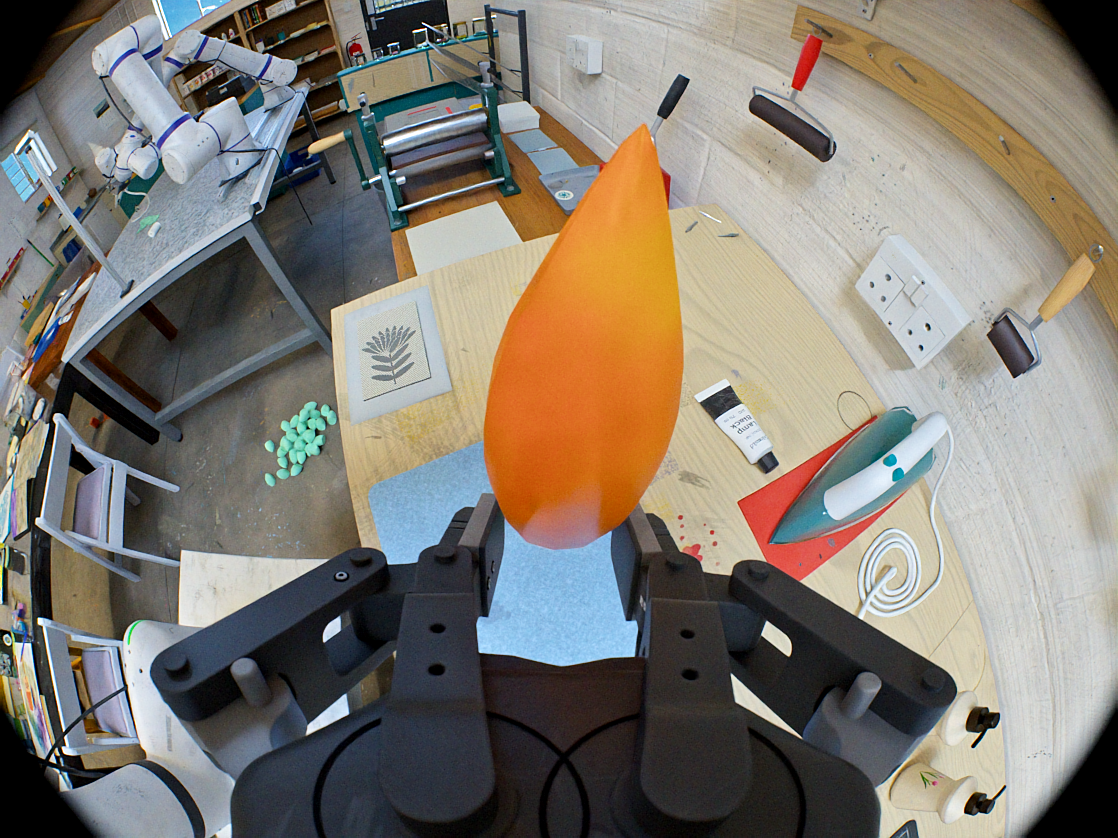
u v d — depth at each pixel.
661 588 0.074
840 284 0.511
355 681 0.065
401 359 0.531
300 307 1.282
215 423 1.475
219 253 2.138
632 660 0.057
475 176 1.035
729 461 0.461
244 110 1.667
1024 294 0.216
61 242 1.458
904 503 0.420
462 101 1.989
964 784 0.124
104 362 1.078
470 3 2.747
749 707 0.324
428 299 0.587
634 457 0.067
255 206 0.912
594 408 0.058
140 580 1.075
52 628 0.341
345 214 2.164
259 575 0.510
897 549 0.392
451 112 1.001
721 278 0.605
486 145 0.925
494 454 0.079
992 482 0.312
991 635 0.291
